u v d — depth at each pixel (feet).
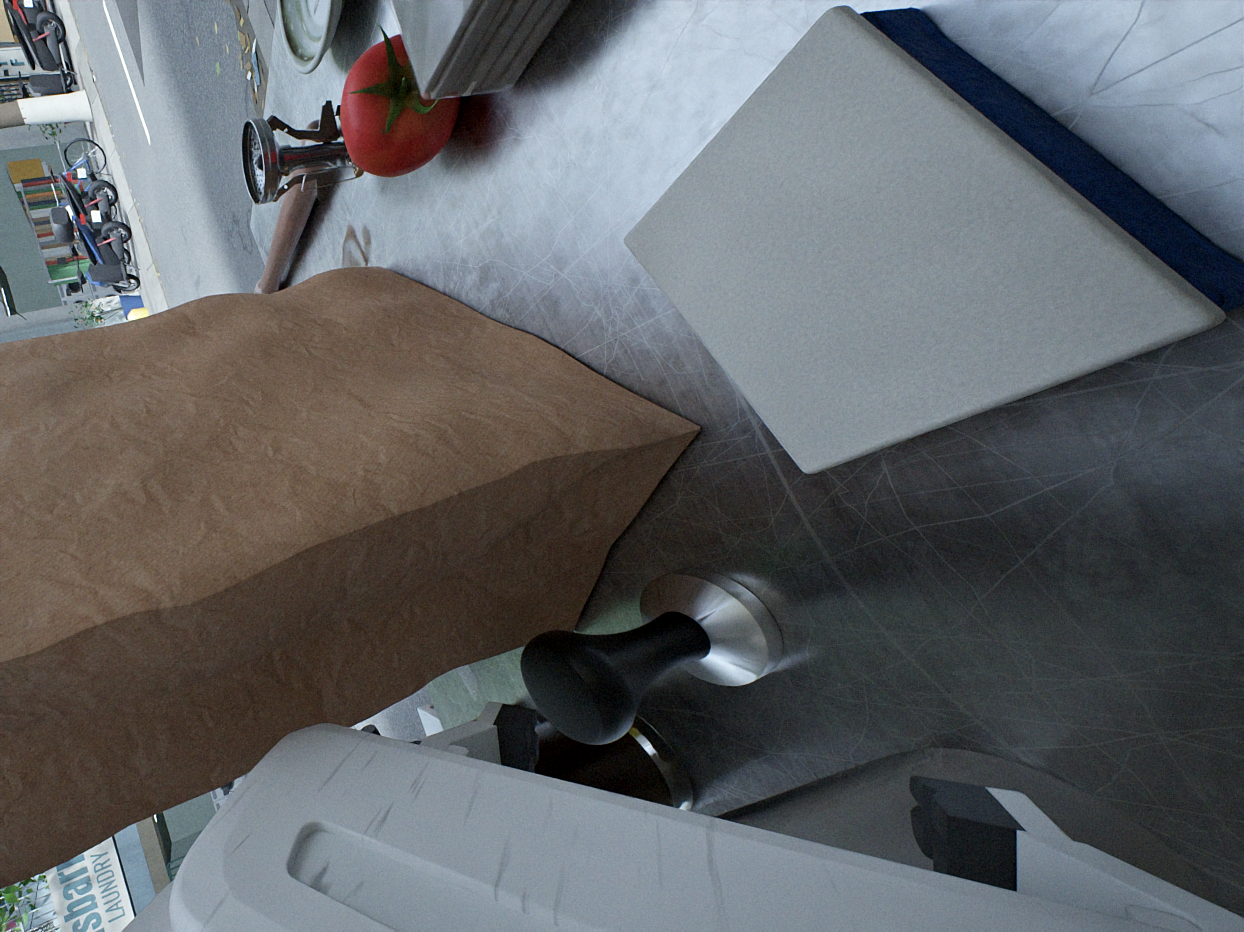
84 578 0.499
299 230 1.533
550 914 0.269
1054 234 0.315
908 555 0.491
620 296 0.686
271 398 0.775
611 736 0.586
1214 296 0.288
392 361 0.821
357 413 0.702
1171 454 0.349
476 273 0.932
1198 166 0.313
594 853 0.299
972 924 0.231
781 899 0.256
